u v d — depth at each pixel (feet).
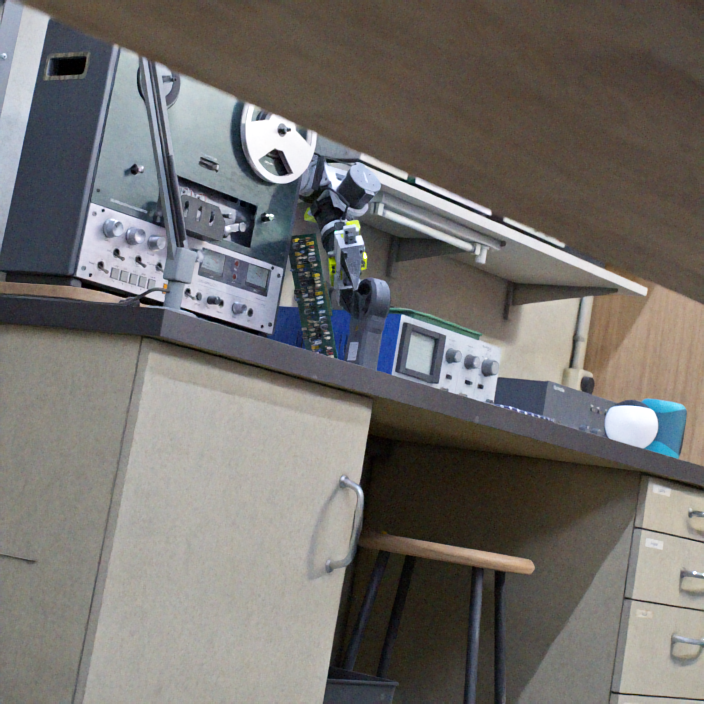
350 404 8.739
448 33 2.398
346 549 8.740
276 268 9.606
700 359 13.938
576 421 12.196
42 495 7.867
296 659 8.467
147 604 7.693
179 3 2.480
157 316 7.632
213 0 2.436
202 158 9.169
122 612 7.579
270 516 8.300
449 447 12.031
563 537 11.302
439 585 11.812
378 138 3.103
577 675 11.002
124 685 7.598
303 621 8.500
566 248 12.703
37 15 10.022
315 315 9.661
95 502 7.644
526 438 9.914
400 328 10.317
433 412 9.198
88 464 7.729
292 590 8.433
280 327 10.898
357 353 9.301
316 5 2.375
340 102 2.890
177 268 7.810
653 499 11.074
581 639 11.045
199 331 7.782
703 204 3.175
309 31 2.506
